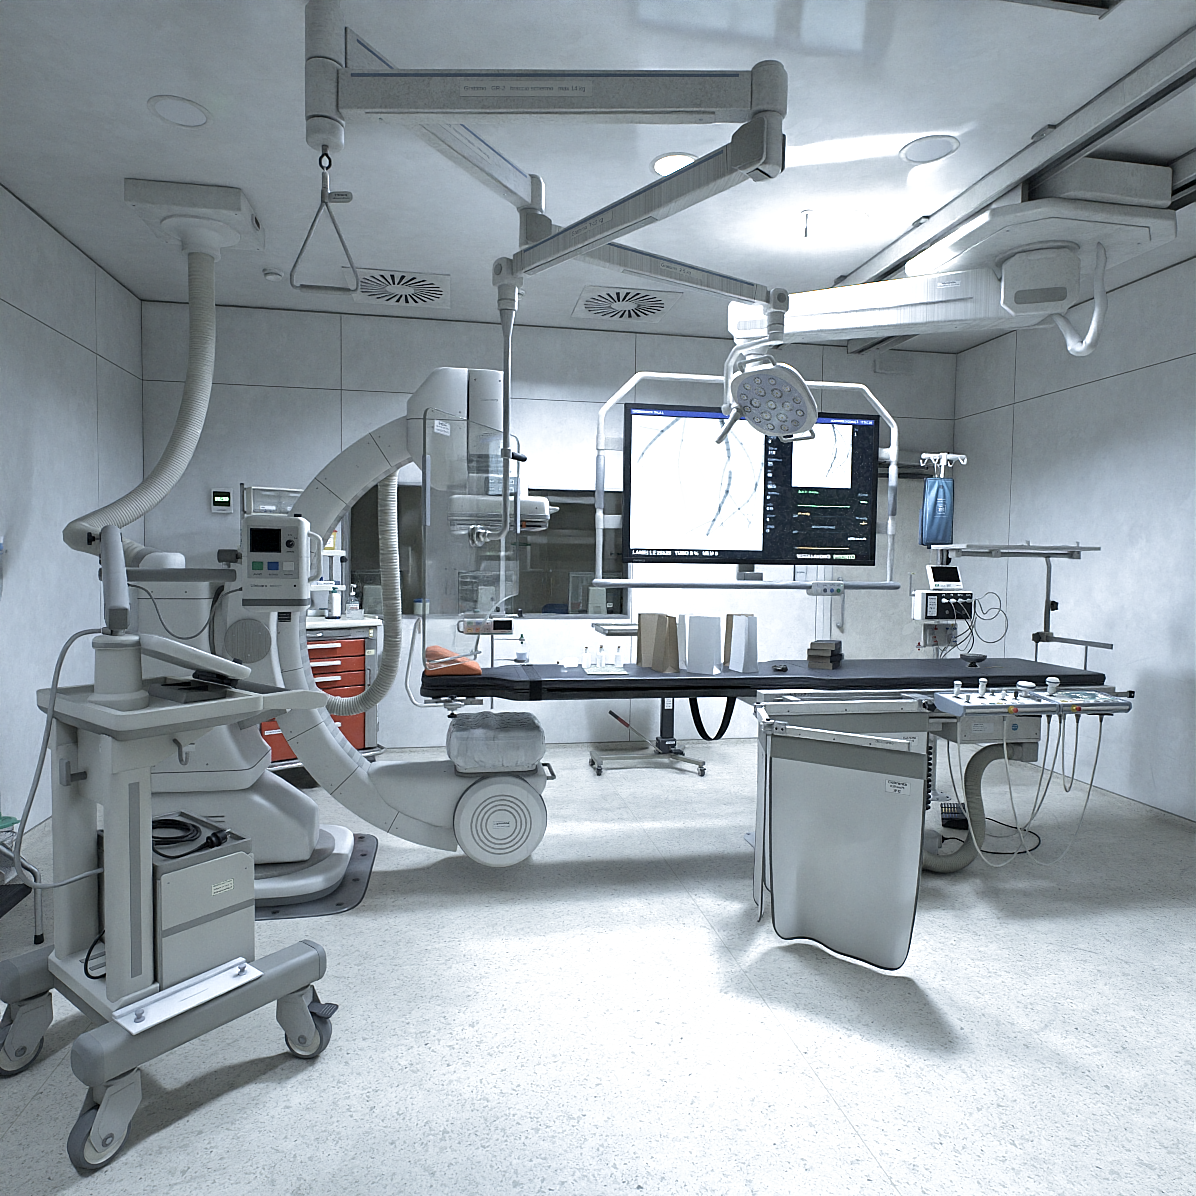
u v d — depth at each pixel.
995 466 5.563
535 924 2.932
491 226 3.829
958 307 3.512
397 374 5.288
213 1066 2.092
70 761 2.024
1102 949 2.798
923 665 3.784
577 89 1.766
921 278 3.556
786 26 2.374
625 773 5.030
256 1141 1.826
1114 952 2.777
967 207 3.377
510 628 3.575
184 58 2.565
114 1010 1.828
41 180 3.418
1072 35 2.397
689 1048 2.197
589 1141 1.840
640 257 2.662
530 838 3.229
